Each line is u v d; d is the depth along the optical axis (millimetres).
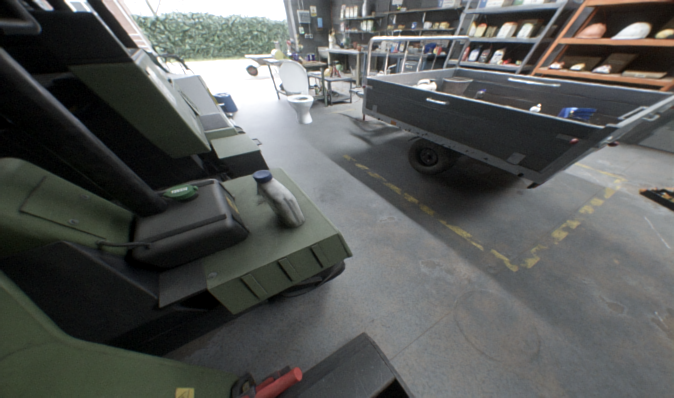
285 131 2664
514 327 891
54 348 288
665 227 1351
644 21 1901
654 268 1115
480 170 1910
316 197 1595
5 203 287
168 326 512
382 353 440
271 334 870
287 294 731
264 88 4729
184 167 1000
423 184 1733
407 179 1792
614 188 1690
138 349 531
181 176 1028
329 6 4949
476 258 1164
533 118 932
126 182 408
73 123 323
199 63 8398
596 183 1746
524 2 2227
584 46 2251
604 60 2194
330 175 1842
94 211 414
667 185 1724
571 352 822
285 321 909
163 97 652
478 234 1303
